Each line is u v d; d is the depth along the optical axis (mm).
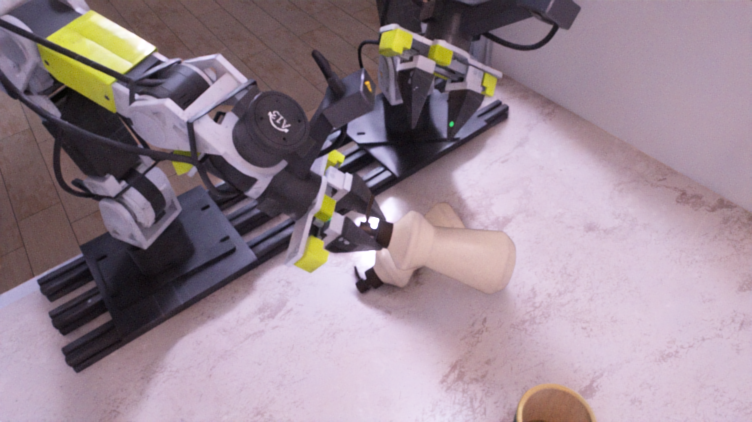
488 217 836
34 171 2228
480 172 906
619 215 819
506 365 669
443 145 905
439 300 741
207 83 501
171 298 733
